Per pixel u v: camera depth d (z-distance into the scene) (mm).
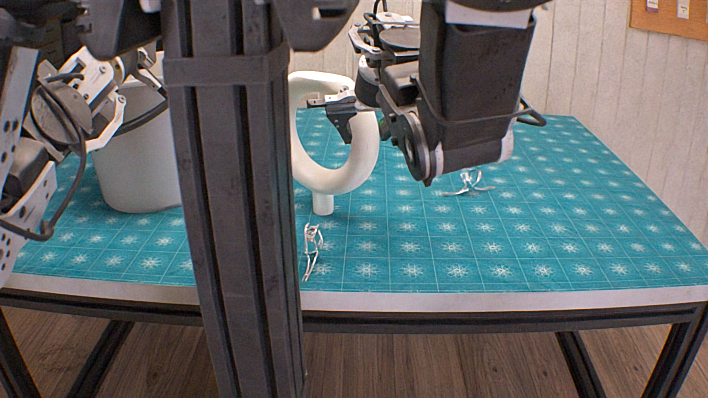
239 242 330
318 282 708
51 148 376
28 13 289
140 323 1701
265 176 308
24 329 1610
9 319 1650
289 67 1511
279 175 330
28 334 1589
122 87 748
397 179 1017
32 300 738
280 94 321
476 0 265
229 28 270
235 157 304
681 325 765
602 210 904
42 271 706
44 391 1359
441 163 420
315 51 251
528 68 1493
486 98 352
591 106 1545
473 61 319
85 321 1687
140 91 768
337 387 1475
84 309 735
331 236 819
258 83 281
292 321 389
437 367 1549
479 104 356
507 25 288
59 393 1362
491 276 720
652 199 949
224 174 309
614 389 1415
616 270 726
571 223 859
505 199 941
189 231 329
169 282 699
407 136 427
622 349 1575
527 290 688
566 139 1255
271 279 341
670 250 773
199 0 263
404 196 949
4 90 281
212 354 377
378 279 715
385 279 715
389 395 1447
